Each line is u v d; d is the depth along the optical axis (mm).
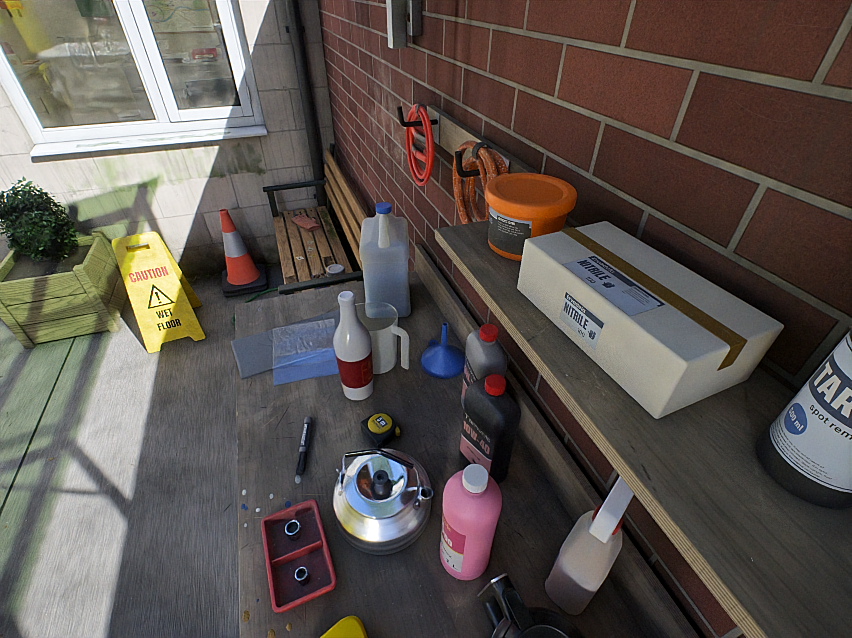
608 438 357
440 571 715
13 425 1980
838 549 288
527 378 899
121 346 2404
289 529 751
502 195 542
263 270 2922
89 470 1801
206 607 1412
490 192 550
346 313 861
